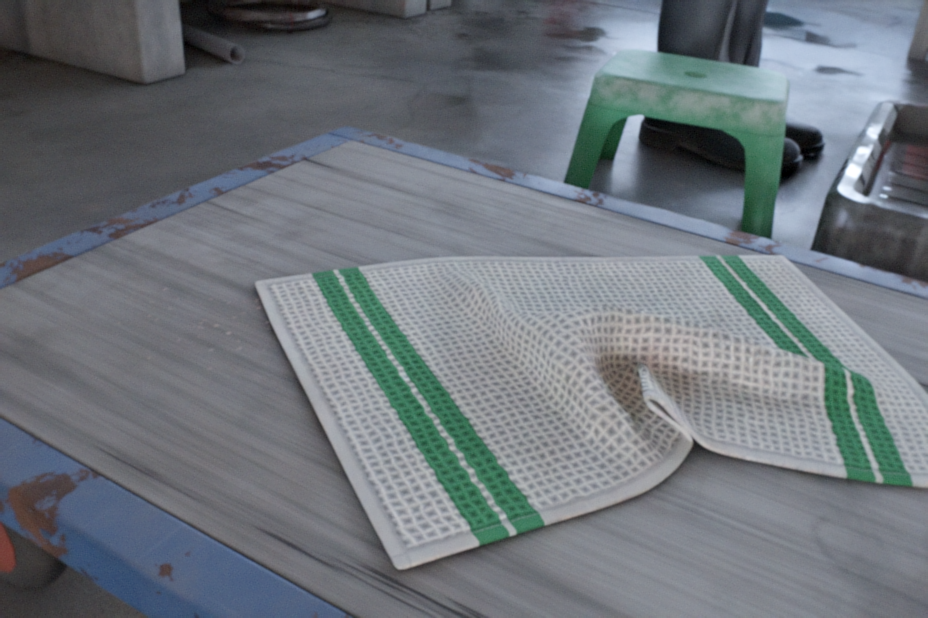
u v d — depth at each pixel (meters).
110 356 0.534
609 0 2.866
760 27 1.541
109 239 0.673
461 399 0.516
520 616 0.381
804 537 0.437
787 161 1.450
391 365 0.542
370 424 0.489
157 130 1.438
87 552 0.408
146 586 0.390
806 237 1.237
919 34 2.385
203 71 1.770
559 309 0.620
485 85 1.821
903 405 0.543
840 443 0.504
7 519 0.443
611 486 0.457
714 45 1.421
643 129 1.540
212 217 0.722
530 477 0.459
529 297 0.633
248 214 0.733
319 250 0.682
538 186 0.835
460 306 0.611
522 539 0.423
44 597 0.590
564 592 0.395
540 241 0.726
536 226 0.753
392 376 0.532
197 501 0.429
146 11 1.602
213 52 1.867
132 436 0.469
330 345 0.557
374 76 1.823
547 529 0.430
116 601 0.593
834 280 0.702
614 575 0.406
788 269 0.706
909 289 0.697
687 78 1.206
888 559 0.427
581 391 0.501
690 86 1.163
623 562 0.414
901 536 0.442
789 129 1.545
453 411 0.505
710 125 1.150
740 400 0.536
